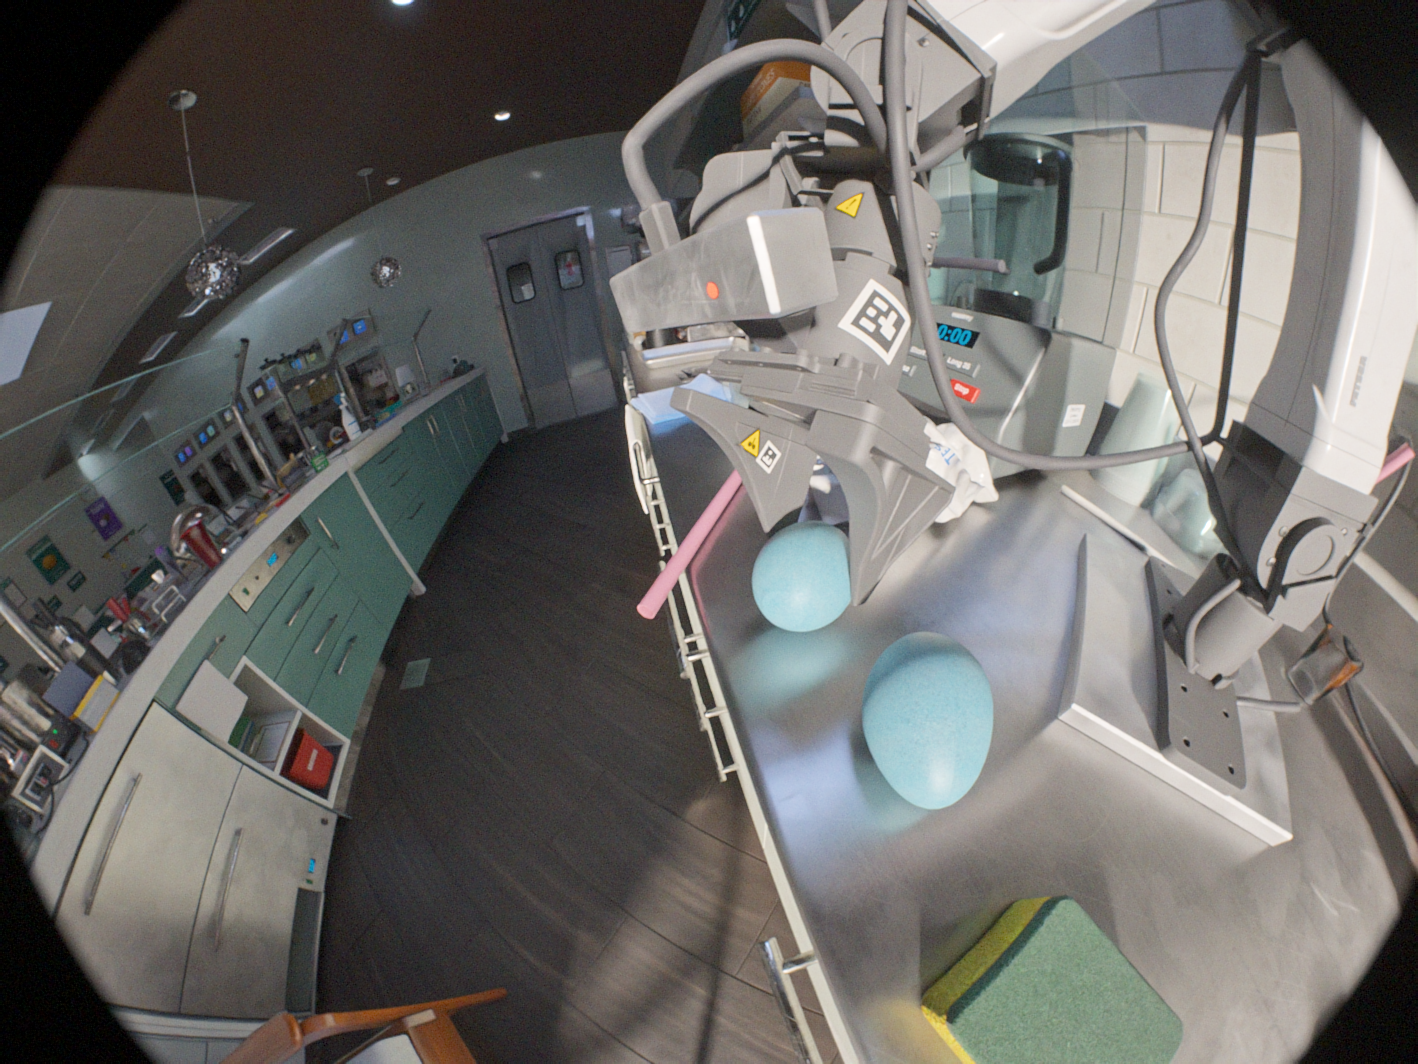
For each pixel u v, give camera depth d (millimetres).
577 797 861
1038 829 98
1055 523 265
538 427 3542
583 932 556
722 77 53
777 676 190
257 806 346
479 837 727
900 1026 52
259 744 501
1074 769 113
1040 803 107
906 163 74
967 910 83
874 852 113
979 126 74
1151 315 219
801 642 206
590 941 539
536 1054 273
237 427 1841
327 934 326
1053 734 131
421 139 1055
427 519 1790
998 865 93
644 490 875
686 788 887
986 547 251
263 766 424
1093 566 195
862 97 58
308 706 682
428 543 1763
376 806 726
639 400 604
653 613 225
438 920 499
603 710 1096
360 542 1166
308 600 807
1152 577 164
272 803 398
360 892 481
